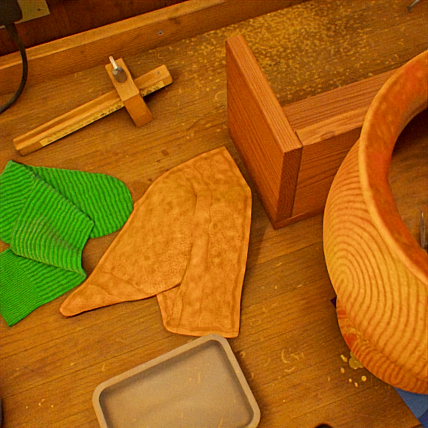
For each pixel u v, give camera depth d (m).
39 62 0.727
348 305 0.407
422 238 0.540
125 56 0.771
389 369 0.533
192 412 0.565
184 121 0.723
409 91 0.379
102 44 0.739
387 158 0.365
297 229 0.651
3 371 0.590
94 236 0.651
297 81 0.745
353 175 0.404
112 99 0.695
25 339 0.605
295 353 0.589
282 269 0.630
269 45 0.774
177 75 0.756
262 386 0.576
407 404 0.562
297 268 0.630
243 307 0.613
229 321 0.601
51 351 0.598
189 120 0.723
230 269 0.608
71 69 0.756
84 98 0.744
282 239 0.646
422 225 0.538
